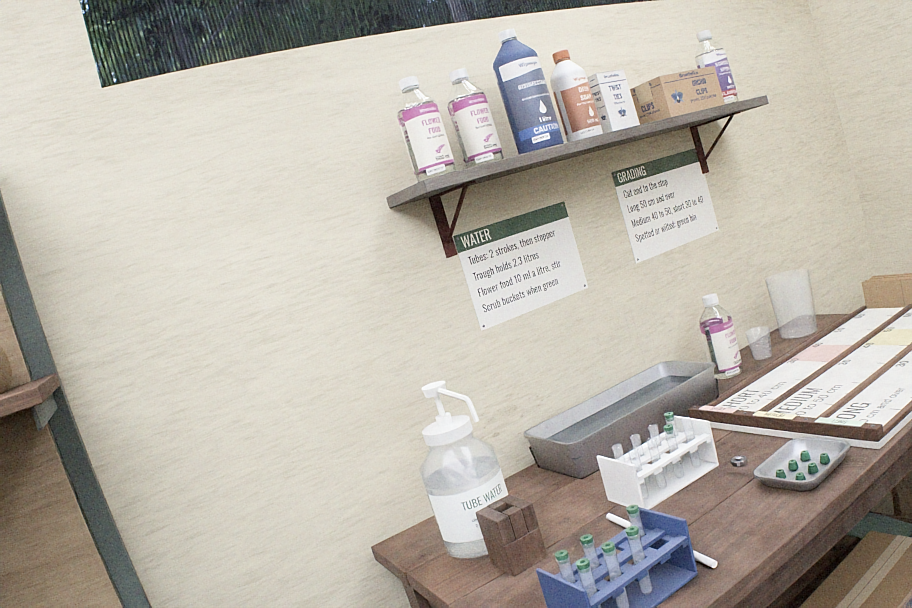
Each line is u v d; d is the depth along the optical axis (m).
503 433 1.375
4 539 0.901
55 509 0.938
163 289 1.089
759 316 1.746
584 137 1.348
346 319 1.232
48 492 0.935
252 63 1.165
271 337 1.169
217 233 1.132
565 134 1.384
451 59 1.347
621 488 1.066
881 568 1.383
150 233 1.081
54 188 1.013
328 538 1.202
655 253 1.576
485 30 1.385
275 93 1.183
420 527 1.236
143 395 1.069
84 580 0.951
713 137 1.688
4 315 0.916
